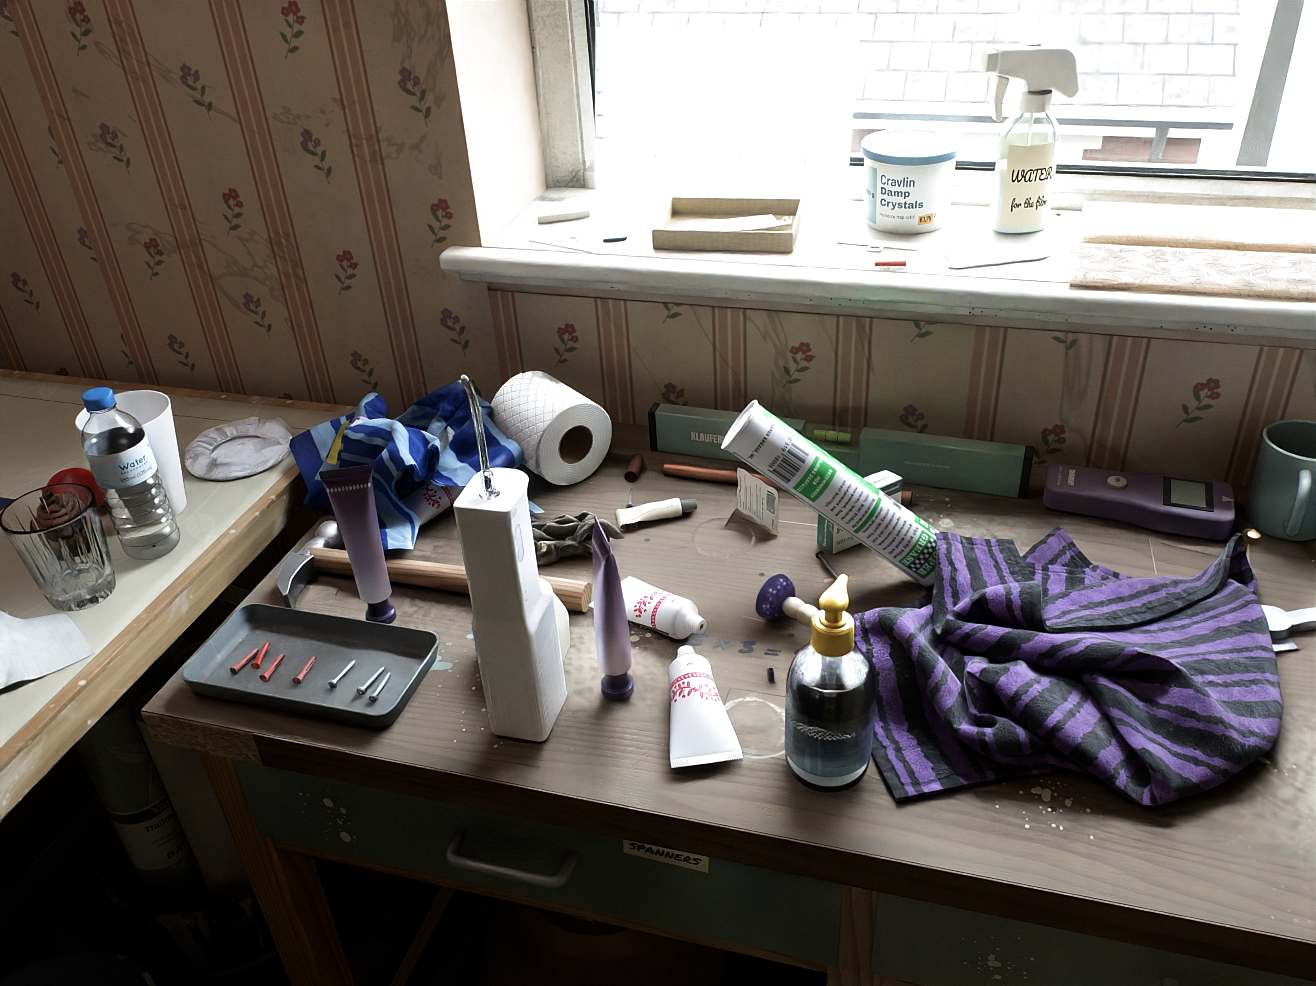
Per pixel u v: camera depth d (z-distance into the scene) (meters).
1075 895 0.746
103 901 1.752
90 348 1.488
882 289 1.096
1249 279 1.031
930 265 1.123
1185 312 1.026
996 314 1.100
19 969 1.372
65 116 1.296
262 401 1.392
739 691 0.922
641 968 1.222
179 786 1.355
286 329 1.376
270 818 1.025
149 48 1.216
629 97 1.294
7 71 1.285
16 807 1.658
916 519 0.991
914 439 1.140
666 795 0.835
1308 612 0.947
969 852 0.778
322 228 1.280
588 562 1.080
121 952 1.674
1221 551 1.042
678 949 1.260
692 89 1.271
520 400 1.175
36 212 1.386
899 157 1.144
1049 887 0.751
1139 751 0.801
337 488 0.938
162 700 0.950
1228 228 1.126
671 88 1.277
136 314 1.432
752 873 0.871
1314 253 1.093
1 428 1.369
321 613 1.001
